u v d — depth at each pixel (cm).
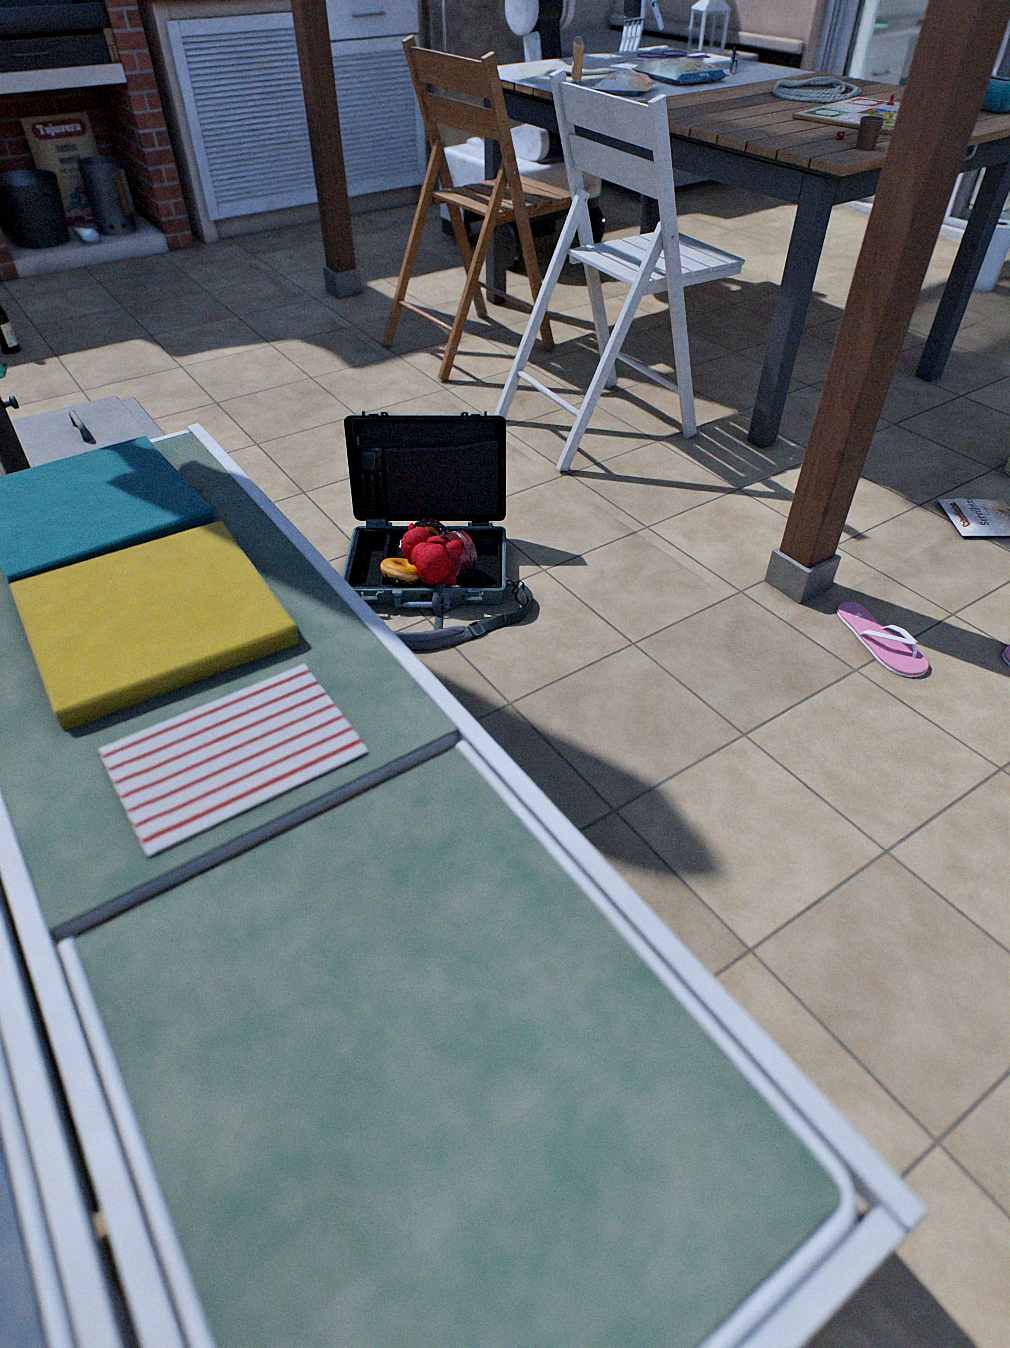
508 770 122.1
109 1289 79.2
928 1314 100.7
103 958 101.5
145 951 102.1
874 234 150.5
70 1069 92.0
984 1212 108.2
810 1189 83.5
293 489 235.8
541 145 339.7
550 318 325.8
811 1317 76.7
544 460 246.9
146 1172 84.8
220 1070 92.3
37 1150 86.2
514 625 192.5
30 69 325.3
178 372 291.6
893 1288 102.4
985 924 137.3
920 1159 112.5
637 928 104.3
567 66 293.3
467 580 201.2
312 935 103.5
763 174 216.0
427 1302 77.1
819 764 162.0
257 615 142.1
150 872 110.2
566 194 280.5
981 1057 122.0
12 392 280.4
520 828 114.9
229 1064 92.4
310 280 357.2
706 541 216.4
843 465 175.6
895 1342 98.8
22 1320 76.8
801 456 247.6
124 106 356.6
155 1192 83.5
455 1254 79.7
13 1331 76.2
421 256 379.1
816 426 175.9
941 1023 125.6
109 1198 83.1
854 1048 122.9
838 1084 119.3
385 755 124.6
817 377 286.2
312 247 388.6
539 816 116.4
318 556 161.0
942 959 132.9
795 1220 81.6
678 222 413.3
